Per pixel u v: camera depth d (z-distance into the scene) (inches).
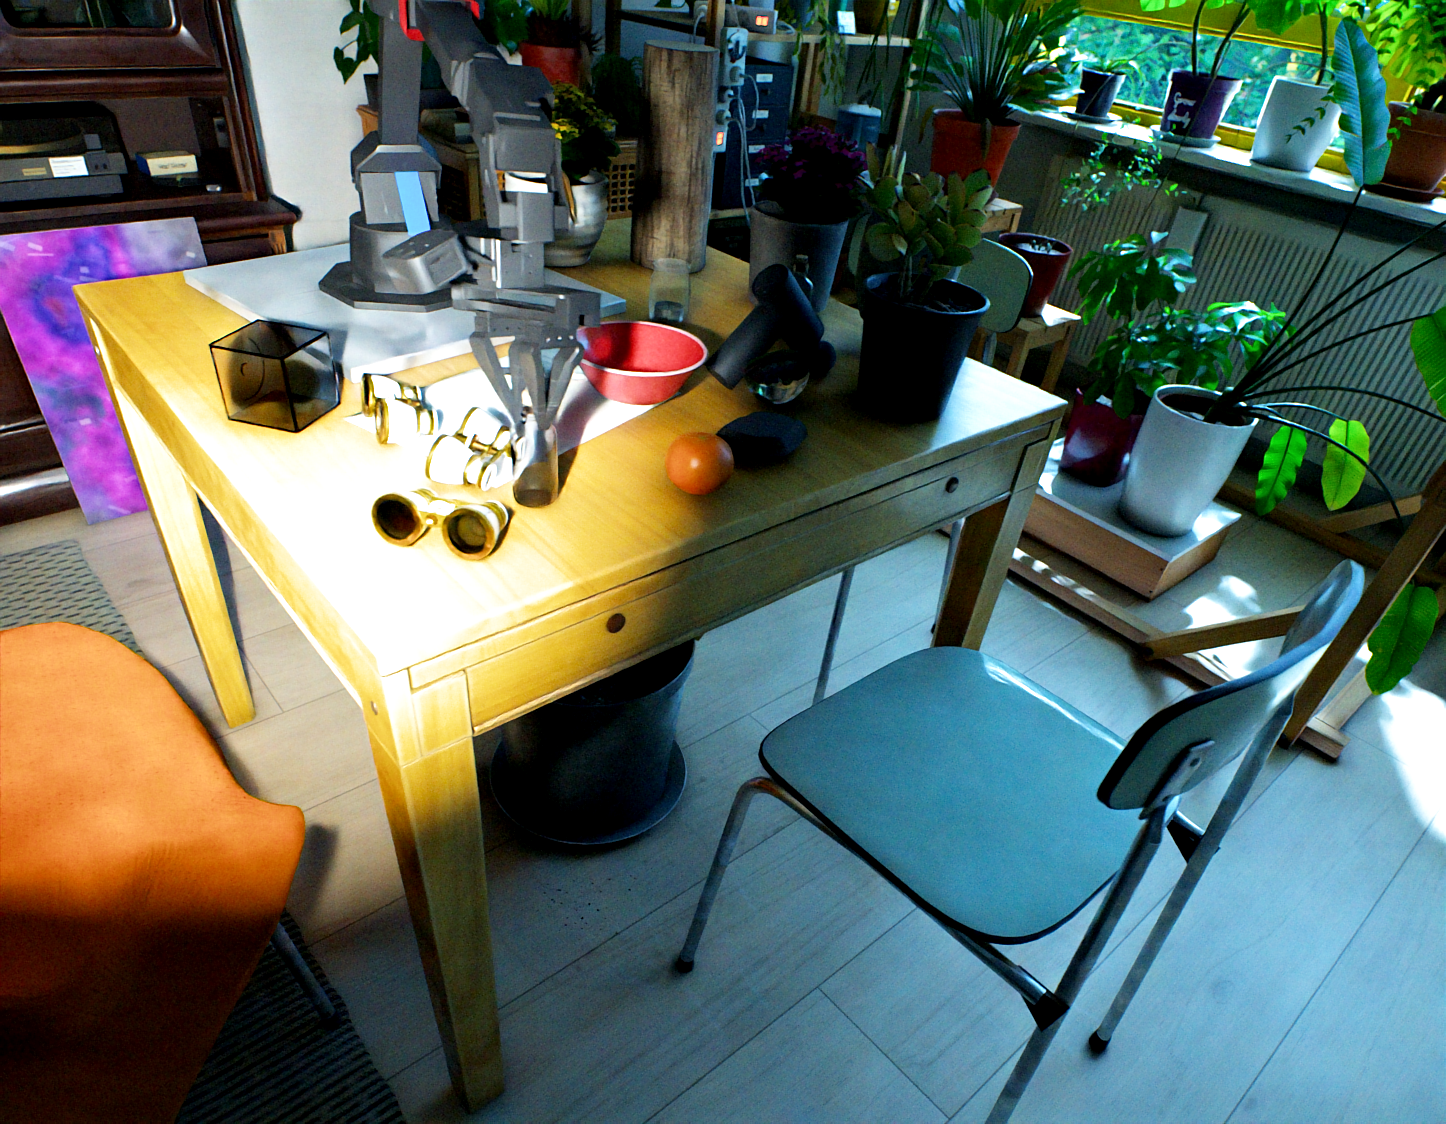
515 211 26.04
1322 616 30.84
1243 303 80.20
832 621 61.99
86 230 69.37
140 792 33.29
